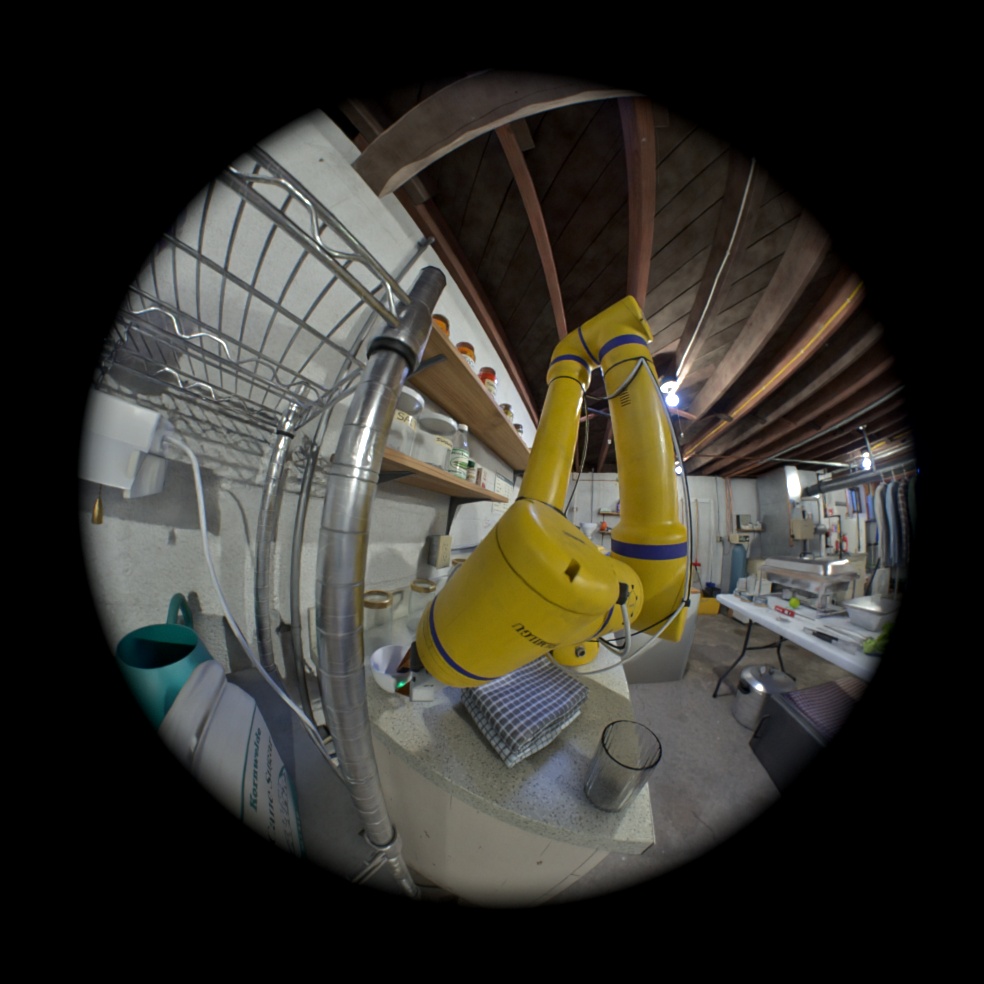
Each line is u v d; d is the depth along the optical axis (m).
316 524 0.317
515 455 1.092
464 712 0.216
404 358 0.096
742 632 1.193
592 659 0.360
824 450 0.824
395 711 0.191
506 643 0.099
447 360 0.430
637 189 0.218
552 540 0.099
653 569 0.265
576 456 2.768
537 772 0.121
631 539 0.299
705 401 1.133
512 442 0.914
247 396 0.185
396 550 0.510
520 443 0.915
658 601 0.249
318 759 0.080
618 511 2.985
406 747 0.138
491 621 0.102
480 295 0.808
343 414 0.359
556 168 0.249
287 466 0.264
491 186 0.339
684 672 0.958
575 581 0.085
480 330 0.883
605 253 0.541
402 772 0.135
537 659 0.299
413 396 0.362
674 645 0.979
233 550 0.175
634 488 0.315
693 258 0.401
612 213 0.366
